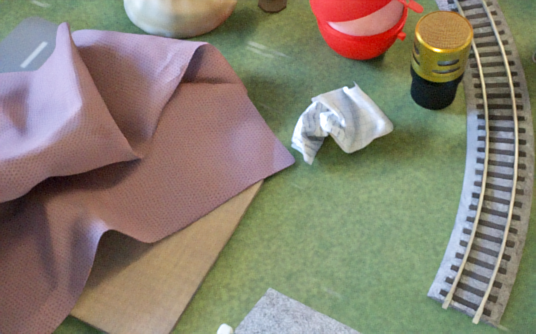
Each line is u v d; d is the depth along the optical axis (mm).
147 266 496
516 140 535
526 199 514
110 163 529
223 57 572
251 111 556
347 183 529
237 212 515
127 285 490
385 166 535
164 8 598
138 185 527
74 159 499
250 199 520
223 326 409
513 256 492
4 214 519
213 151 540
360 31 550
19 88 571
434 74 528
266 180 533
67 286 485
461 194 521
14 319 479
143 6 605
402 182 528
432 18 523
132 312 480
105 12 622
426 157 538
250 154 540
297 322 469
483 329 471
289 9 617
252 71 585
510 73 569
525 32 595
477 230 502
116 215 512
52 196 508
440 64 521
